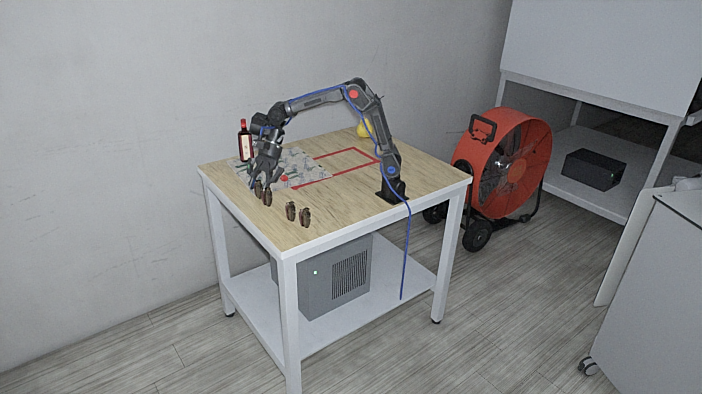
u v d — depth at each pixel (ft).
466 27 8.836
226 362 6.255
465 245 8.387
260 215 4.766
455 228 6.059
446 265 6.359
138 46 5.365
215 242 6.214
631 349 5.440
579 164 9.552
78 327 6.420
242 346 6.505
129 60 5.369
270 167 4.977
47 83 4.959
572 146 11.377
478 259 8.454
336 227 4.613
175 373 6.074
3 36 4.559
